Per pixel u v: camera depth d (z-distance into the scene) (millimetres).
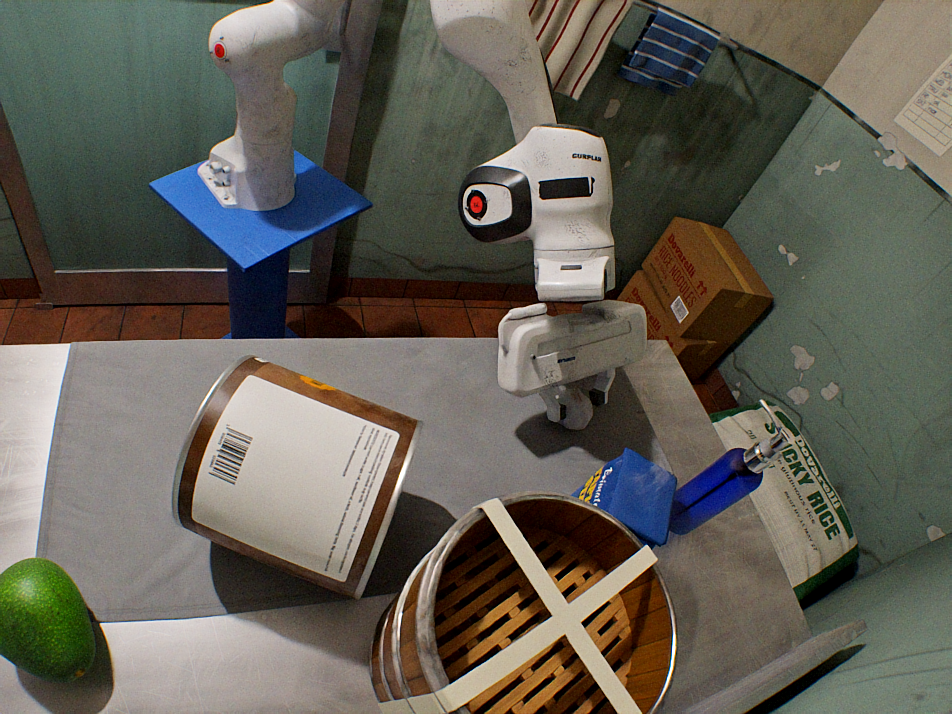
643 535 387
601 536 335
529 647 253
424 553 472
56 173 1091
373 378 579
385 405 562
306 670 375
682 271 1861
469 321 1966
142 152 1148
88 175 1134
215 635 367
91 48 895
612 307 580
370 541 333
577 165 485
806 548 1269
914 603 563
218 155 912
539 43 1166
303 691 363
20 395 421
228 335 1570
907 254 1325
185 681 335
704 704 422
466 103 1354
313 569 342
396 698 314
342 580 344
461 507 514
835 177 1543
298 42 742
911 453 1324
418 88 1281
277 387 364
